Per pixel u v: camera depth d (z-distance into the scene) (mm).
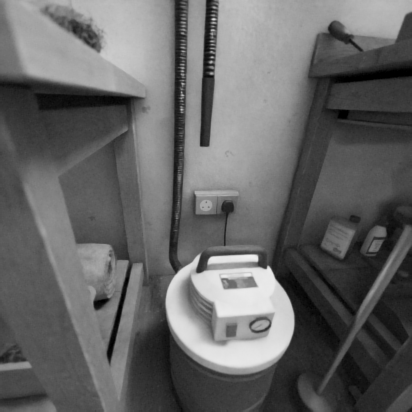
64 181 759
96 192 792
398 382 468
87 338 273
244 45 639
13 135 151
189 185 824
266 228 964
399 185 943
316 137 732
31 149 171
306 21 631
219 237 955
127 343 590
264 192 878
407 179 934
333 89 655
